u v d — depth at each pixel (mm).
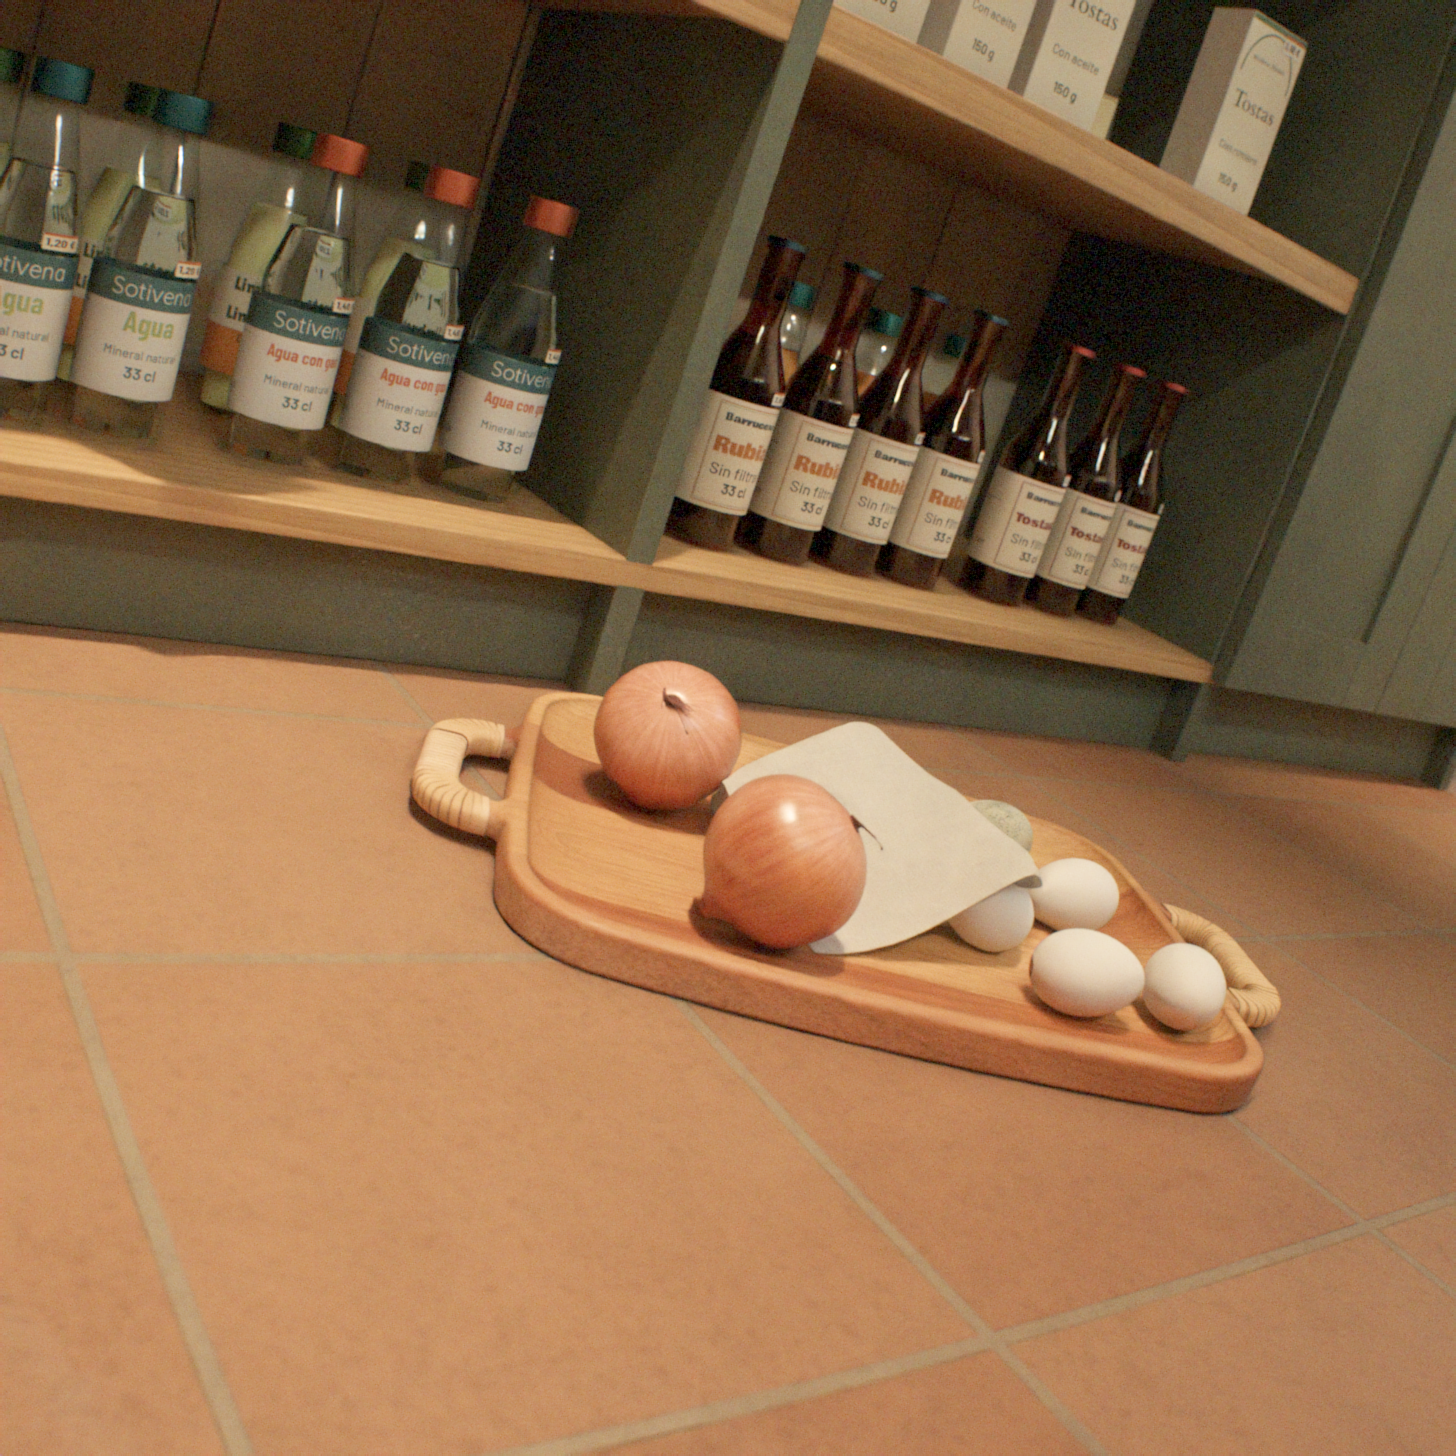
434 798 707
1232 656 1328
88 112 974
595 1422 388
